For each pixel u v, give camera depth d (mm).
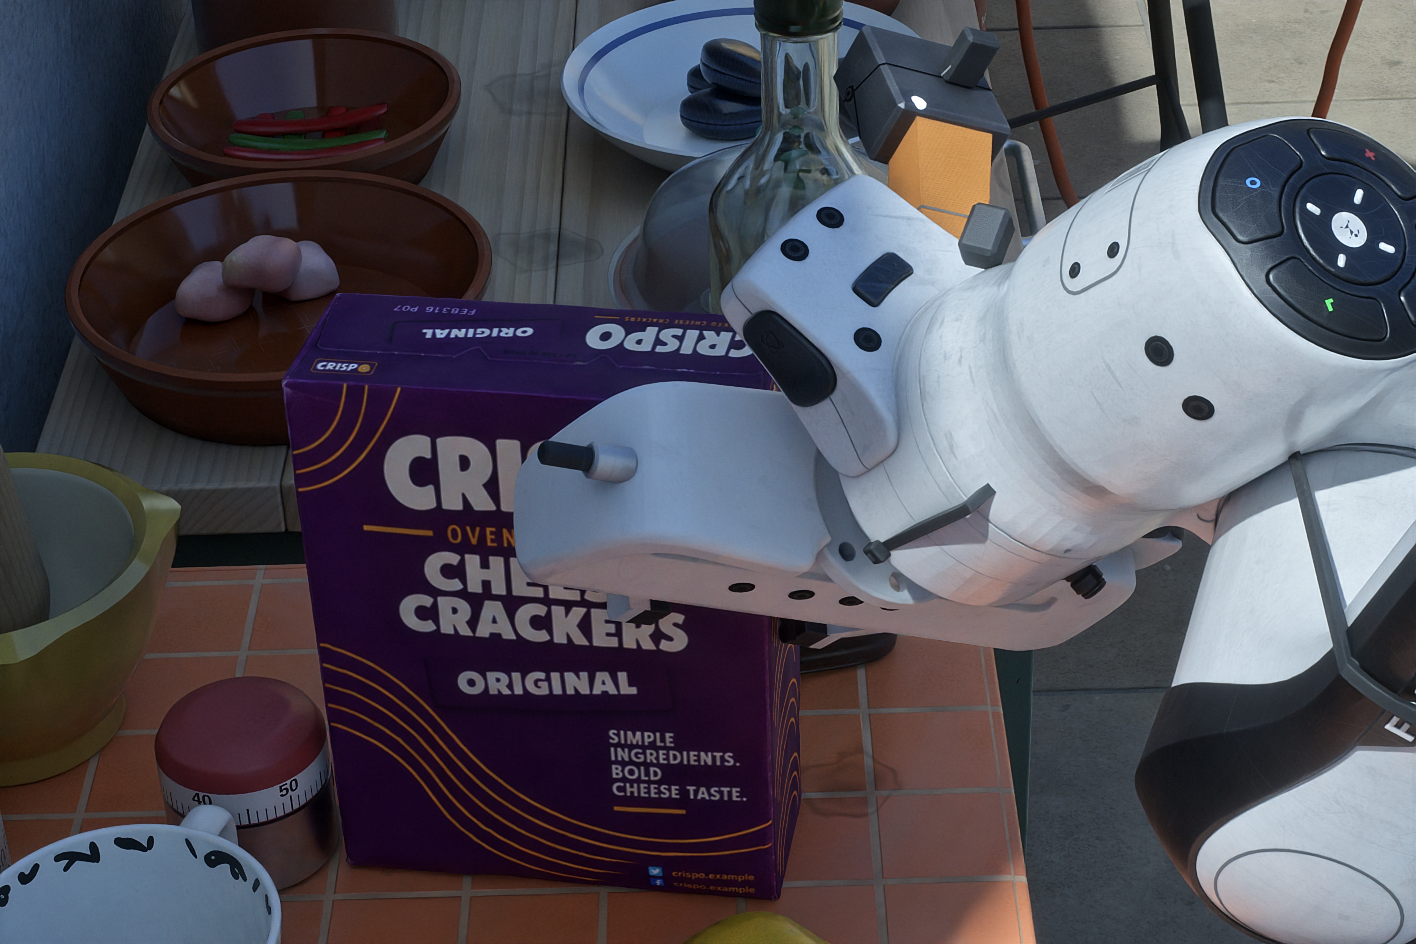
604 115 1551
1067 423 763
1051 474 785
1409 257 729
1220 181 726
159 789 1120
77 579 1171
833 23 1033
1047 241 774
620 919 1051
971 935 1038
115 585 1086
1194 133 3420
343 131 1577
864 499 835
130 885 988
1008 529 805
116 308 1404
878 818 1092
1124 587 927
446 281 1423
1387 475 765
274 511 1322
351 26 1648
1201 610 780
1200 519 820
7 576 1116
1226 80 3533
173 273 1440
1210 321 720
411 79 1592
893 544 834
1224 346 721
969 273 852
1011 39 3649
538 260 1476
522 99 1630
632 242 1395
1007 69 3578
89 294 1384
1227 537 788
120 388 1355
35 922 975
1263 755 723
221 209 1453
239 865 969
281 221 1461
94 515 1157
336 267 1461
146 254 1430
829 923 1045
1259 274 714
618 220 1509
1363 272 722
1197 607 787
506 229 1505
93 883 984
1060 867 2357
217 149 1573
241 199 1456
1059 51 3616
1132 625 2625
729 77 1539
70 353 1415
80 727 1117
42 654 1061
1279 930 758
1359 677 686
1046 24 3681
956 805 1097
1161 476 763
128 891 989
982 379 791
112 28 1778
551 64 1666
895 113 888
